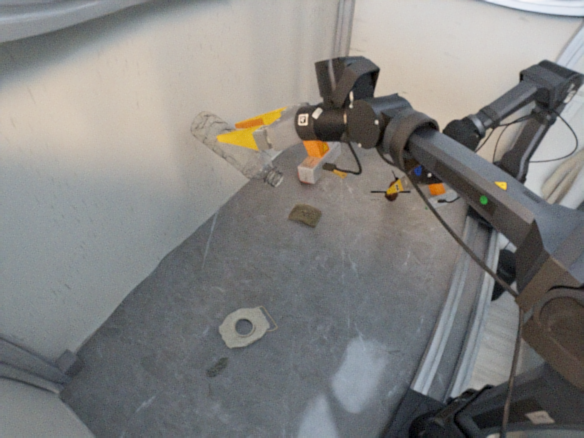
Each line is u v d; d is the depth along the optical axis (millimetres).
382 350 586
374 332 612
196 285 671
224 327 601
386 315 638
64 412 434
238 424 482
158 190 608
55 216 411
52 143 364
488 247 751
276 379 544
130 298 636
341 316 636
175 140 585
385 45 934
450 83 894
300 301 657
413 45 884
